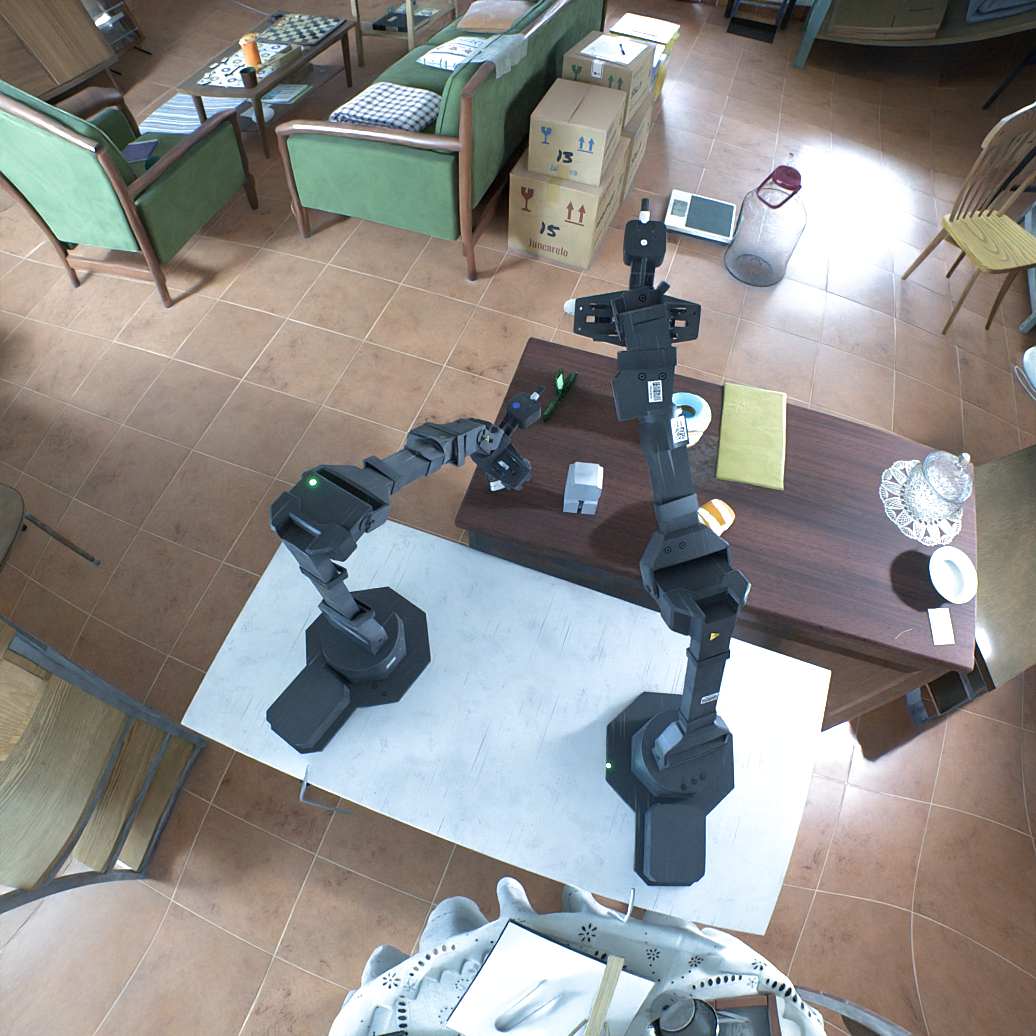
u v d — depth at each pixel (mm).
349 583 1158
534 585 1166
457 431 940
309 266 2667
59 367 2412
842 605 1131
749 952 1055
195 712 1043
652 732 975
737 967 925
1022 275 2920
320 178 2401
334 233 2766
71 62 3178
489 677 1088
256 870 1633
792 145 3283
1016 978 1555
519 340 2509
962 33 3643
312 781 1003
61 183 2050
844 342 2567
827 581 1151
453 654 1104
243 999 1458
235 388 2364
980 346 2635
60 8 3147
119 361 2419
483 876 1660
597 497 1154
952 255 2945
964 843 1678
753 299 2655
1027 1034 1518
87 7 3404
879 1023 948
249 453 2235
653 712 1060
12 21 3018
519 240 2696
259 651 1096
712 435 1290
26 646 983
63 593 1971
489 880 1655
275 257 2691
